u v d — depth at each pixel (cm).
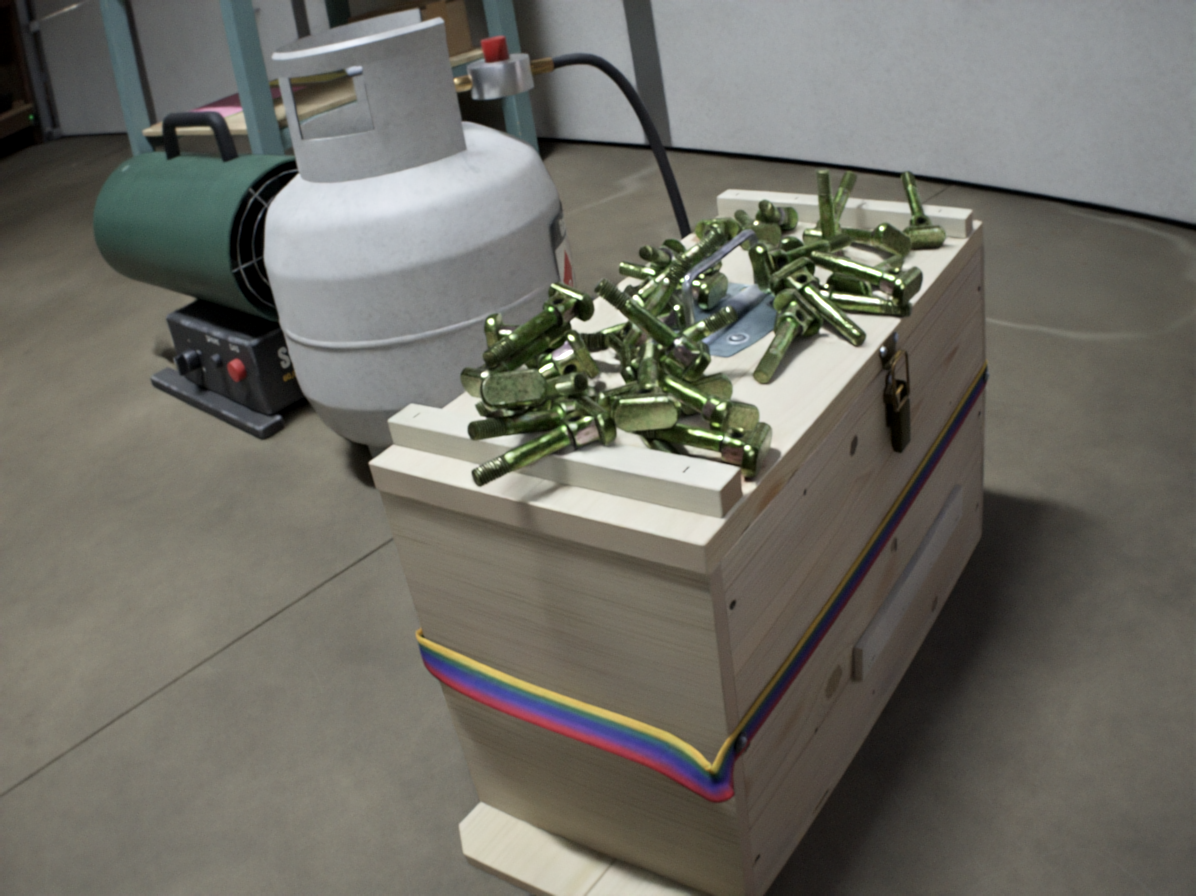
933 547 77.0
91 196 293.7
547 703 59.7
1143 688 71.9
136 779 79.5
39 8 409.4
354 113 113.6
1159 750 66.4
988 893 59.9
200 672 91.2
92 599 103.8
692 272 63.7
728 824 58.1
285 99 99.8
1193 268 134.1
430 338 101.7
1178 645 74.8
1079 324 124.0
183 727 84.8
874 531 67.0
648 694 56.0
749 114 195.2
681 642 52.5
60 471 131.6
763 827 60.9
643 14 199.5
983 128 163.9
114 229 141.4
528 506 53.5
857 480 62.9
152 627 98.1
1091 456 99.4
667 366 61.9
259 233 123.9
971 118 164.6
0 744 84.4
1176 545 85.2
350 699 85.9
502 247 101.5
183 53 329.9
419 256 98.1
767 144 195.8
